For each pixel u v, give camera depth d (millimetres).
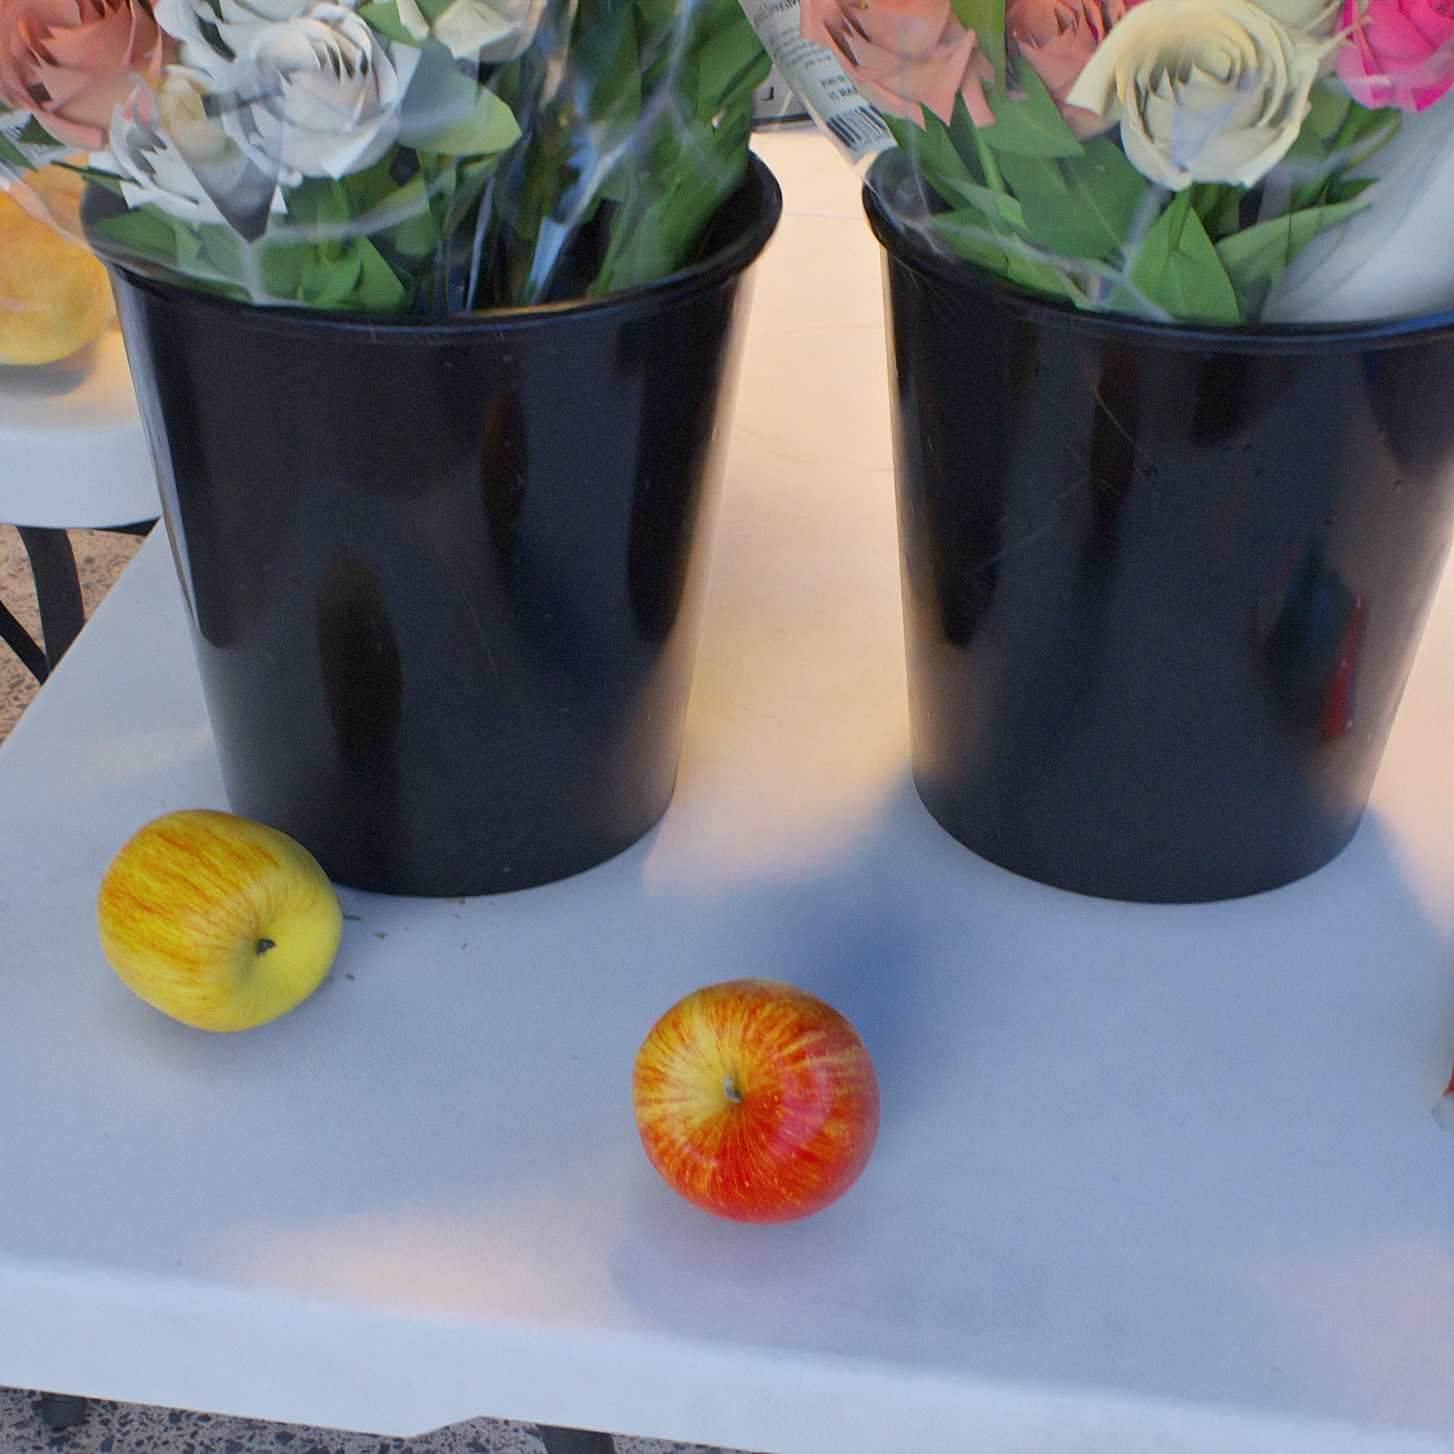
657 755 1010
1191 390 866
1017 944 981
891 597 1191
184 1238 847
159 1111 897
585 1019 941
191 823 909
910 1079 917
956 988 959
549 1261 841
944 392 921
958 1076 918
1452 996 959
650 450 910
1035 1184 874
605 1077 915
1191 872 990
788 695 1122
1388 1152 889
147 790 1056
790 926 988
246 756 993
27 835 1029
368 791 968
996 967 969
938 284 890
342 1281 832
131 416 1329
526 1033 934
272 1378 841
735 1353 811
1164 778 963
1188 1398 797
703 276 878
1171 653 929
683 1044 820
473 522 895
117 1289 833
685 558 961
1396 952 980
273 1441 1813
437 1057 923
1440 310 860
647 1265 840
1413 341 857
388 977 959
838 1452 820
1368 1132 898
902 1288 833
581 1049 927
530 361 862
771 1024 813
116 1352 846
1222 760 958
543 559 912
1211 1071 923
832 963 970
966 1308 827
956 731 1001
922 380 931
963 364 905
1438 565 958
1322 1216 863
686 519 948
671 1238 850
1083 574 920
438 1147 884
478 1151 883
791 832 1038
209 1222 853
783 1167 807
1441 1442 786
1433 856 1031
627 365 881
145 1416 1829
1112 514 901
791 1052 809
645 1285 833
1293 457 880
